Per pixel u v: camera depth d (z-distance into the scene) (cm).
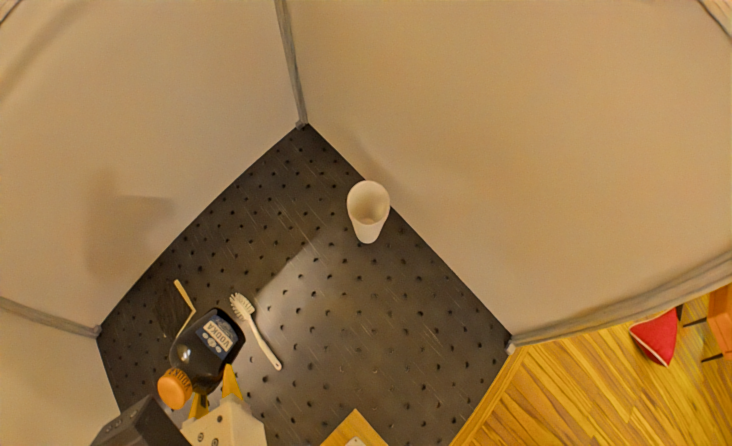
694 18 8.0
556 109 23.5
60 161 31.5
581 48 17.8
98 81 31.6
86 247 44.1
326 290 62.8
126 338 56.1
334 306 61.3
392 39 36.6
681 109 12.2
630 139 17.8
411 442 49.4
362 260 65.6
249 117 65.8
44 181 29.9
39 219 31.4
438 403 53.5
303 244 68.5
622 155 19.3
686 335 119.0
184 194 62.6
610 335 129.5
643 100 15.1
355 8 37.8
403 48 36.1
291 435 50.1
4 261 26.0
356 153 69.1
